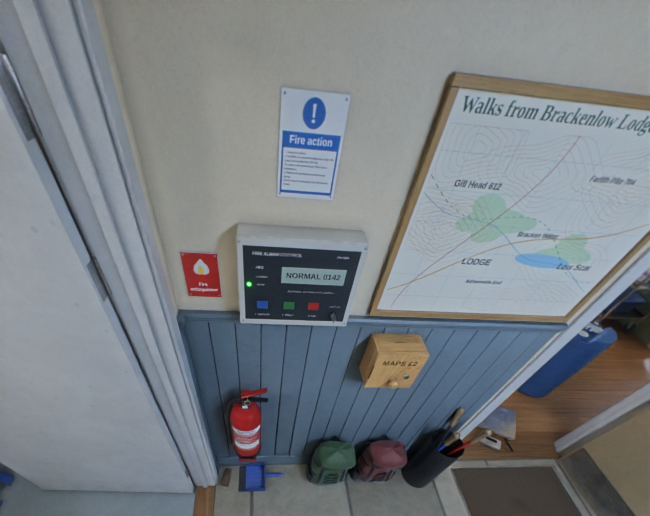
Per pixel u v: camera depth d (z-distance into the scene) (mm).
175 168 736
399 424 1765
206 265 931
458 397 1578
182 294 1011
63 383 1052
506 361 1371
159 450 1454
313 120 677
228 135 692
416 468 1946
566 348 2280
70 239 665
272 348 1222
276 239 802
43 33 458
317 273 885
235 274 965
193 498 1906
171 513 1842
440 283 1024
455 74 621
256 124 680
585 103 677
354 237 845
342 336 1192
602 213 871
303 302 963
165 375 1081
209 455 1646
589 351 2212
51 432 1314
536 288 1063
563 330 1219
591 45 613
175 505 1872
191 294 1007
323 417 1656
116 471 1646
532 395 2653
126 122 638
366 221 859
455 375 1430
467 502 2039
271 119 675
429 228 876
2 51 482
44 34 459
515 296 1085
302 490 1998
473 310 1124
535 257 968
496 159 751
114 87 556
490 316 1137
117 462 1557
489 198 822
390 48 601
